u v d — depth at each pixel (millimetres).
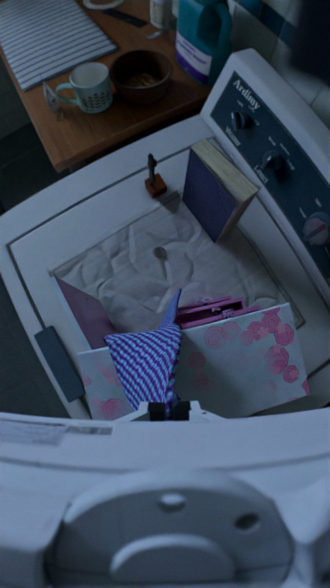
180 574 51
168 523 54
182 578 51
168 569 51
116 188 574
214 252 553
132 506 55
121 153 595
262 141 516
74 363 513
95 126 653
